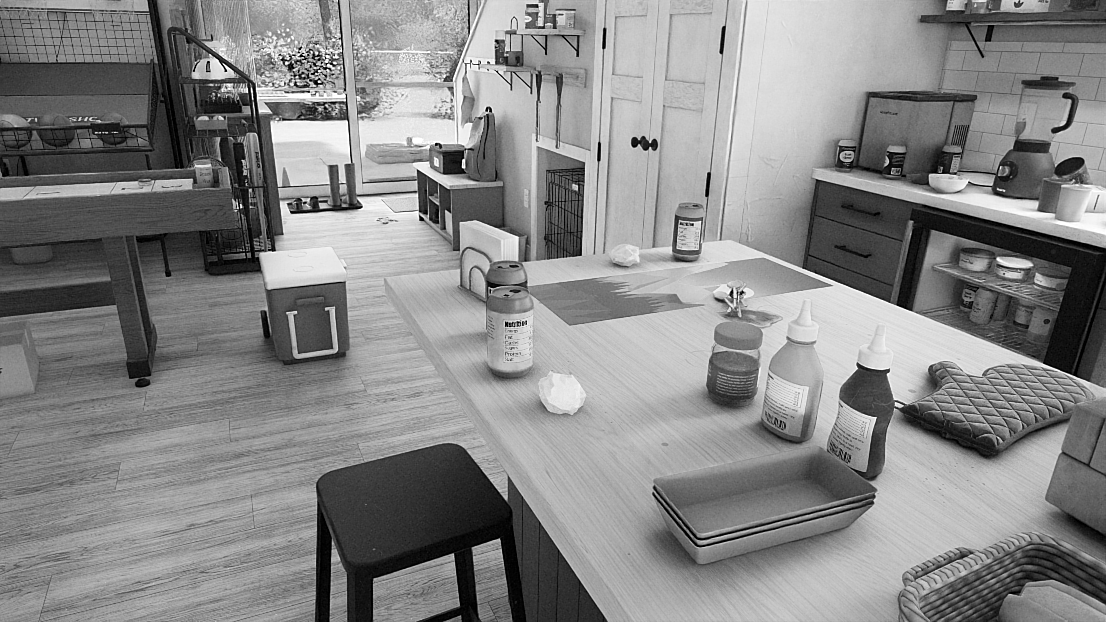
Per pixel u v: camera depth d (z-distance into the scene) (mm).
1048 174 2294
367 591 1037
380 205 6156
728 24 2547
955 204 2294
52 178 2907
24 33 5093
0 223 2476
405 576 1918
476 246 1299
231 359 3173
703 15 2689
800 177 2830
